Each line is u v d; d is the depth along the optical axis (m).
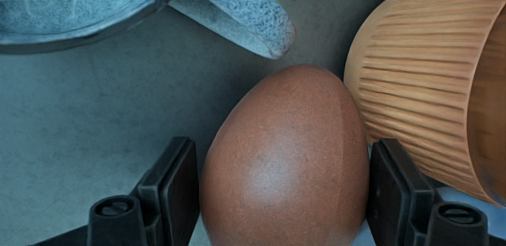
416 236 0.098
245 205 0.119
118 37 0.140
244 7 0.097
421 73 0.128
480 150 0.113
